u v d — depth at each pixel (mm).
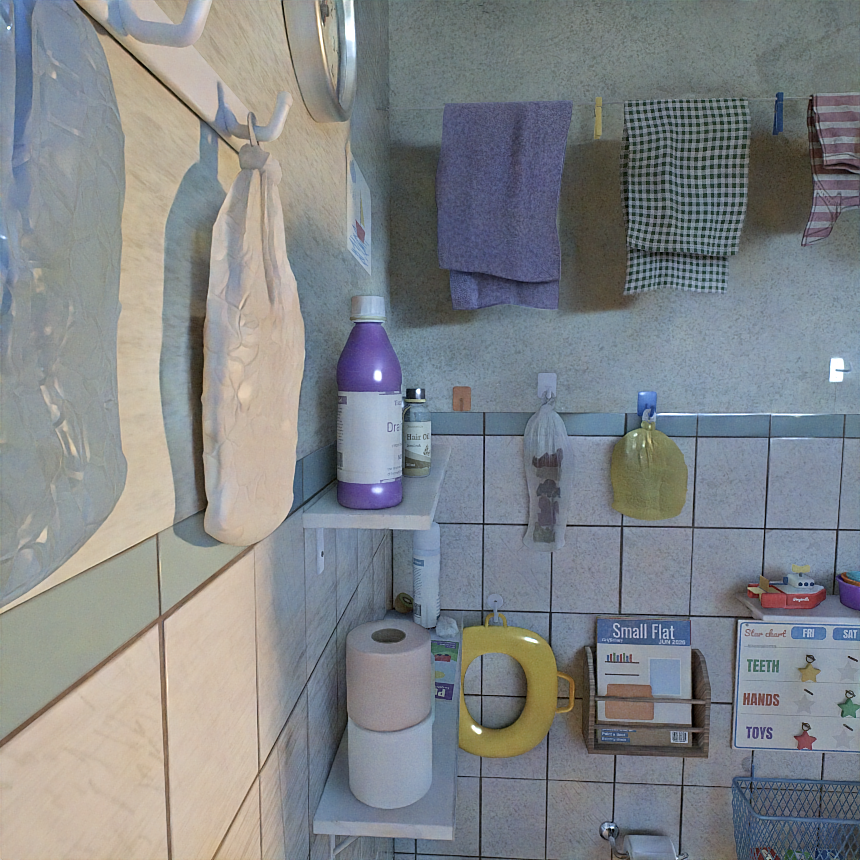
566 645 1436
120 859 327
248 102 506
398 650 737
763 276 1333
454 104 1139
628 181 1132
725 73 1299
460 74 1331
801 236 1320
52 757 274
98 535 306
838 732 1404
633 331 1360
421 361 1395
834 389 1345
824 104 1101
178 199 388
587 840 1477
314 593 730
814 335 1337
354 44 780
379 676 728
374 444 675
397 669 729
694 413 1370
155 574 361
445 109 1140
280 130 437
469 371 1390
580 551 1413
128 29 307
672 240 1124
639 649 1393
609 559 1411
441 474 920
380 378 670
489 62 1326
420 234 1369
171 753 382
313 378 719
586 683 1393
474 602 1440
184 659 398
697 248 1123
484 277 1190
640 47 1305
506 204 1146
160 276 366
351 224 927
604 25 1305
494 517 1418
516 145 1132
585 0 1302
